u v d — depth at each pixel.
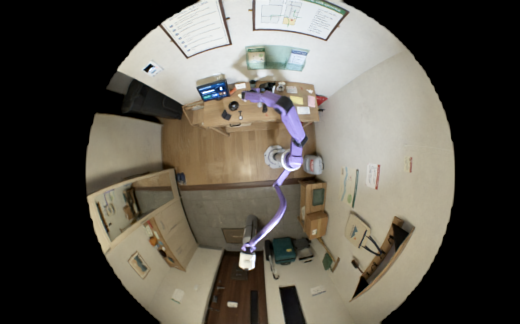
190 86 0.664
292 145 0.696
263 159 1.769
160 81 0.384
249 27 0.226
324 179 1.568
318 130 1.587
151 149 1.227
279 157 1.033
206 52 0.348
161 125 1.409
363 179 0.807
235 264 1.604
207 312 0.493
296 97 0.896
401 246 0.191
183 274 1.031
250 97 0.453
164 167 1.612
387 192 0.528
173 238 1.210
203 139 1.624
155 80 0.333
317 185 1.472
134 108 0.445
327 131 1.345
